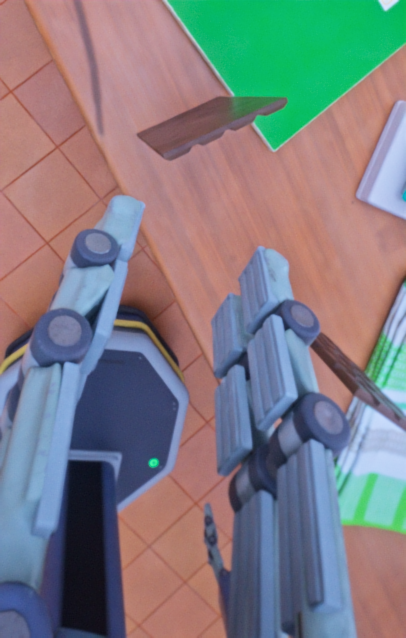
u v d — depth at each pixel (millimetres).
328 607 88
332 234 374
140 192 339
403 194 346
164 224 345
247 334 174
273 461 127
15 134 1256
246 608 110
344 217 375
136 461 1143
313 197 368
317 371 384
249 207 357
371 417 374
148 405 1135
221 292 360
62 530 908
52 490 85
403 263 391
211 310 359
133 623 1476
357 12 351
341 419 122
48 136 1276
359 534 409
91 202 1316
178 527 1475
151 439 1145
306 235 370
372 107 371
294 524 106
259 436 144
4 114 1245
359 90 367
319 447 114
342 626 88
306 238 370
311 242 371
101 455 1115
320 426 118
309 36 345
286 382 127
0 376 1080
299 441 120
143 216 341
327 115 363
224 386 161
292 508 109
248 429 142
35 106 1259
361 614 418
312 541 97
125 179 336
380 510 391
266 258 172
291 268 370
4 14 1220
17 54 1237
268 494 128
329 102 354
